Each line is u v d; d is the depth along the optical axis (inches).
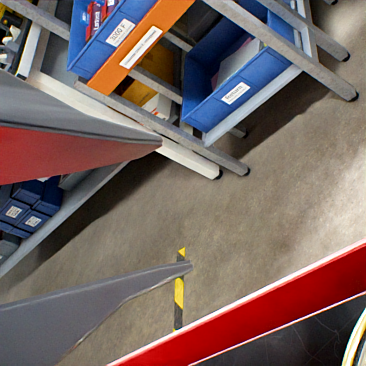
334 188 60.95
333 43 65.73
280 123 73.73
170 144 76.14
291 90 74.57
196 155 78.48
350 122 62.90
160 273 5.98
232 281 69.18
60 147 6.01
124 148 6.45
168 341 14.66
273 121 75.21
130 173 107.33
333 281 11.71
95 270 103.33
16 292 135.63
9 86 5.36
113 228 103.98
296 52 58.54
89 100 70.47
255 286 65.33
